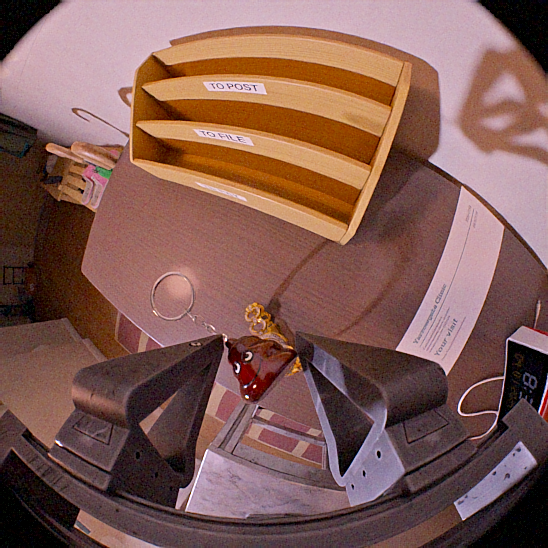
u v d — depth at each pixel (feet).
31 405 1.526
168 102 0.571
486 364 0.525
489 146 0.322
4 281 4.107
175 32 0.352
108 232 0.916
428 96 0.340
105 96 0.840
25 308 5.407
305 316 0.705
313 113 0.446
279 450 3.339
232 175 0.737
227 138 0.520
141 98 0.506
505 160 0.304
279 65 0.411
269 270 0.732
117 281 0.892
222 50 0.383
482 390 0.517
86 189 2.293
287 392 0.713
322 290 0.694
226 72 0.493
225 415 3.548
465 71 0.173
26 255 5.471
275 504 0.779
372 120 0.370
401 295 0.636
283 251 0.722
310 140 0.588
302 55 0.347
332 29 0.274
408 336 0.622
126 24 0.247
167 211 0.825
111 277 0.903
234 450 0.928
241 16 0.286
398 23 0.164
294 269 0.714
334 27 0.264
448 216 0.591
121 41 0.341
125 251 0.880
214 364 0.301
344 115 0.402
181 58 0.429
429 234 0.612
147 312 0.845
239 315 0.753
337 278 0.684
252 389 0.264
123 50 0.407
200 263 0.786
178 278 0.807
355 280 0.672
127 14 0.194
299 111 0.460
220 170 0.747
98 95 0.815
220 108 0.560
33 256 5.921
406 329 0.629
